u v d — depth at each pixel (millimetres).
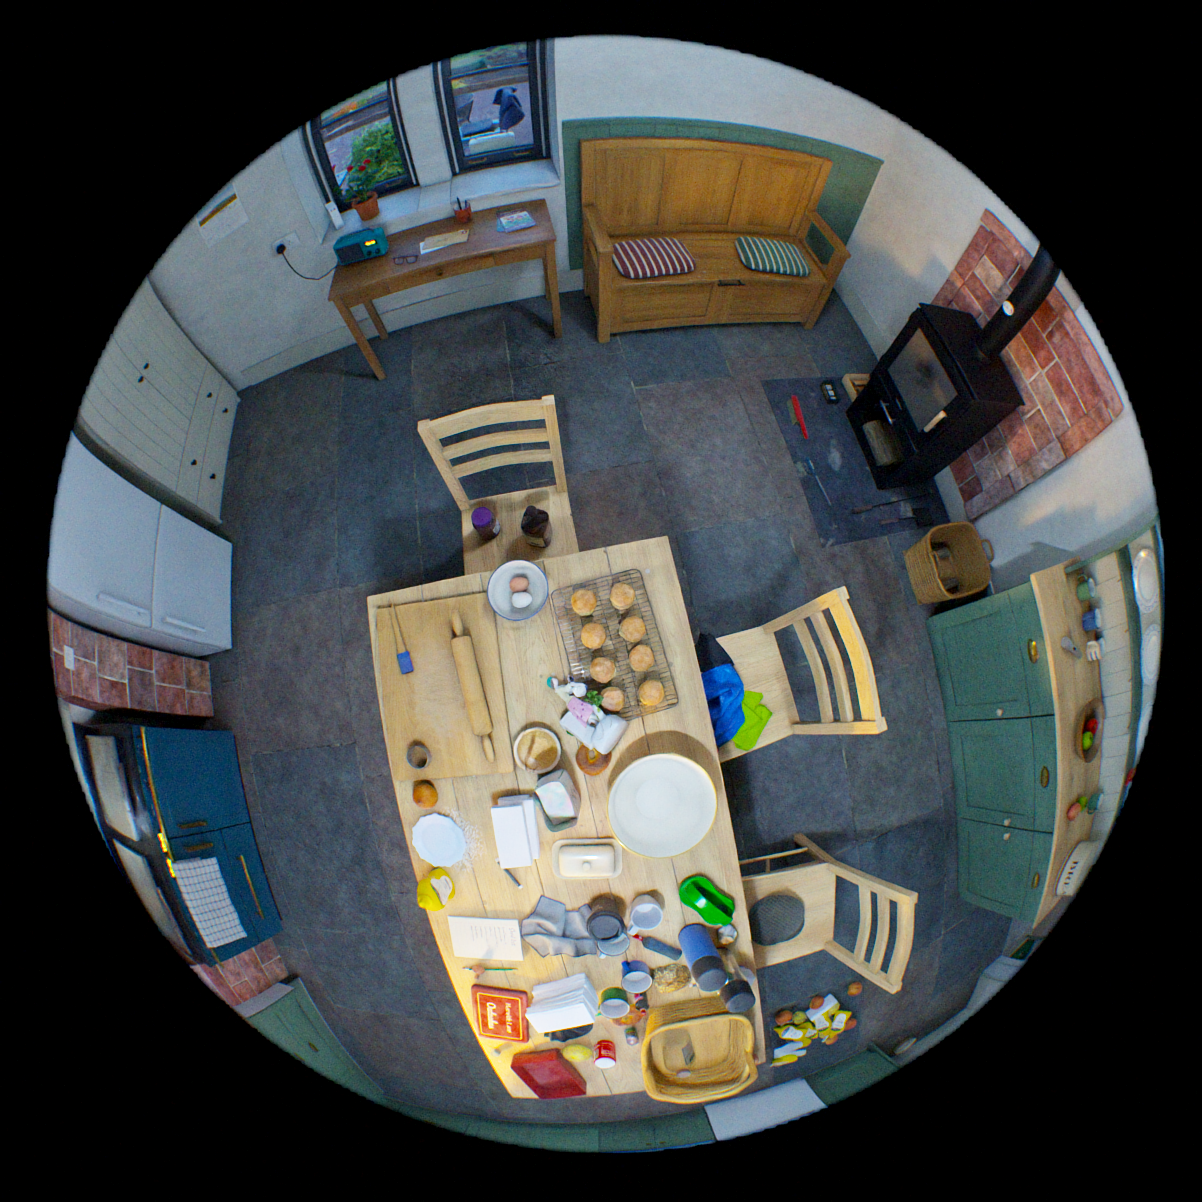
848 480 2318
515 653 1339
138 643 1534
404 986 1705
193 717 1898
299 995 1481
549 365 2452
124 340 1009
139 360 1254
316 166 1331
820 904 1445
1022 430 1542
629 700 1299
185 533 1737
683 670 1334
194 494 1948
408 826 1220
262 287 1778
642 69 1059
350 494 2274
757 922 1370
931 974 1668
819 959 1763
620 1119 1449
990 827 1578
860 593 2186
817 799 1966
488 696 1289
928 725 2038
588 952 1137
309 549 2205
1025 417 1499
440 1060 1568
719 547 2226
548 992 1062
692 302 2283
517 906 1174
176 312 1511
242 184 934
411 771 1237
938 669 2080
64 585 771
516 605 1329
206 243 1187
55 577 677
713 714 1603
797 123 1367
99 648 1148
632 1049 1044
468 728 1269
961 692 1865
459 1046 1613
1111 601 1126
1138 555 872
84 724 1079
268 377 2465
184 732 1500
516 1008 1066
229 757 1787
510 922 1153
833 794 1970
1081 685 1205
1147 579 815
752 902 1455
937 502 2308
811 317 2446
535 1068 1010
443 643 1320
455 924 1145
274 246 1528
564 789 1132
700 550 2222
